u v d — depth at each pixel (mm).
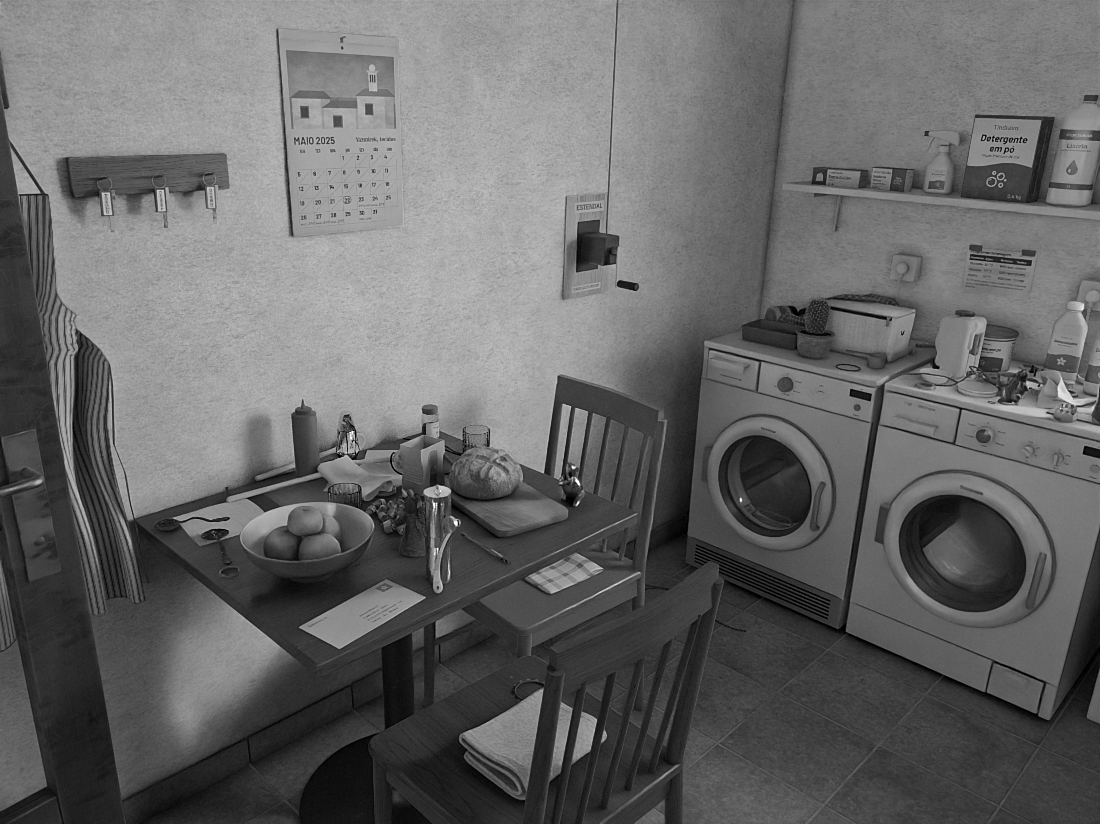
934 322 3025
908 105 2925
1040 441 2282
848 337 2794
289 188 1908
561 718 1657
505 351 2516
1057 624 2359
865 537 2696
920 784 2215
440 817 1535
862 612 2764
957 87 2809
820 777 2229
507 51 2248
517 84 2300
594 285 2715
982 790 2201
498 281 2428
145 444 1826
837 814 2114
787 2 3085
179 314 1808
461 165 2234
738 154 3103
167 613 1959
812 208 3240
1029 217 2749
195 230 1788
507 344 2515
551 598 2138
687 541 3192
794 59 3160
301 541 1611
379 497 1960
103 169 1622
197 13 1686
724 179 3080
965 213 2877
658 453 2196
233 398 1943
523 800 1520
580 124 2503
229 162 1803
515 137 2340
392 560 1696
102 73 1595
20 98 1514
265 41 1794
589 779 1411
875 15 2933
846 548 2744
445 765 1595
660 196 2847
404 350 2252
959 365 2562
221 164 1777
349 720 2386
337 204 1998
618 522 1877
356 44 1936
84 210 1630
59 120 1564
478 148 2260
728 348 2879
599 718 1352
